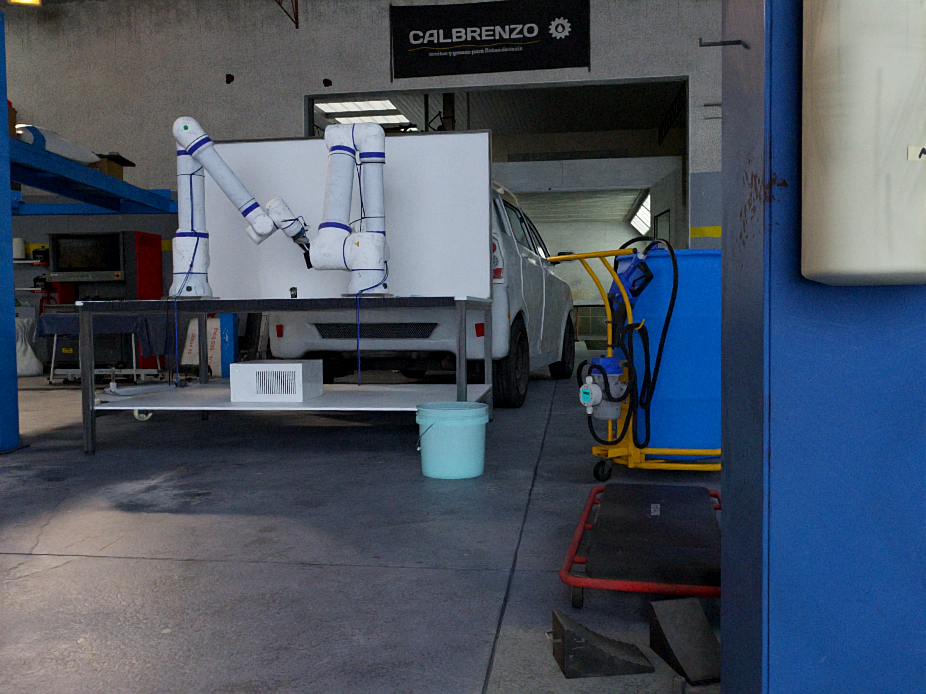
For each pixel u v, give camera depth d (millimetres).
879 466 951
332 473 3349
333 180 3799
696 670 1444
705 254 3071
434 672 1487
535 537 2366
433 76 9450
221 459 3704
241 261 5054
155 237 9836
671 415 3103
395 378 8152
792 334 958
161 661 1549
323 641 1634
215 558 2199
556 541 2322
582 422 4785
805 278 954
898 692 960
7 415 3981
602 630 1673
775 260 957
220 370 8568
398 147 4892
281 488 3072
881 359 946
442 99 14771
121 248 9469
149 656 1572
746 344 1057
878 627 960
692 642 1509
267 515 2663
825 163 802
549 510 2684
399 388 4631
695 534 2004
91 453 3858
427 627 1700
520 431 4456
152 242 9767
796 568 970
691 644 1506
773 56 948
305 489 3050
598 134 18002
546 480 3160
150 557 2217
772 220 956
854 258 774
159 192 8059
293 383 3992
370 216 3903
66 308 9475
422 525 2514
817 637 970
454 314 5088
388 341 5189
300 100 9685
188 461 3663
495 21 9298
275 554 2229
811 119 837
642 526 2084
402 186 4899
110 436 4453
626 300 3086
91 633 1689
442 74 9402
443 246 4883
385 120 17169
